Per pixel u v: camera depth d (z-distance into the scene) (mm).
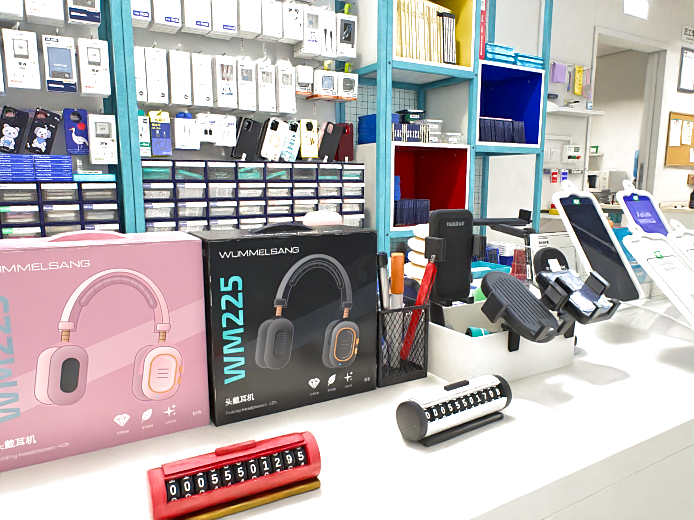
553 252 688
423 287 569
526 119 2771
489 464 409
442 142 2697
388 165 2250
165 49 2079
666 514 491
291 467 366
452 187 2586
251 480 349
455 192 2570
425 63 2277
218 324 457
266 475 355
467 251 609
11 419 395
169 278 438
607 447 435
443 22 2323
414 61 2246
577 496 407
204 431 462
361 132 2563
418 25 2249
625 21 3652
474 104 2453
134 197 1741
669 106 4081
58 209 1679
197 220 2064
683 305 604
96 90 1759
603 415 494
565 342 617
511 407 511
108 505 357
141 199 1752
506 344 563
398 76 2542
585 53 3481
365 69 2312
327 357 518
